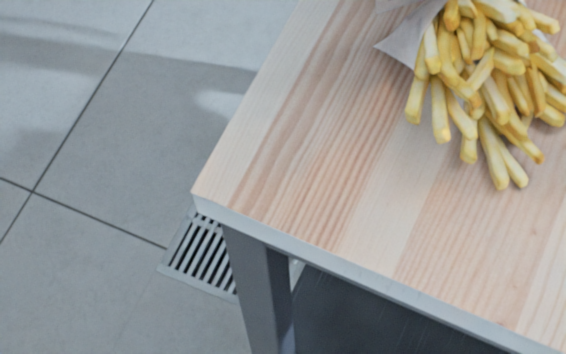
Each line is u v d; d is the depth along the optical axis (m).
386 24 0.658
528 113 0.584
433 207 0.591
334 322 1.076
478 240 0.580
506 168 0.592
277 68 0.644
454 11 0.553
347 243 0.582
